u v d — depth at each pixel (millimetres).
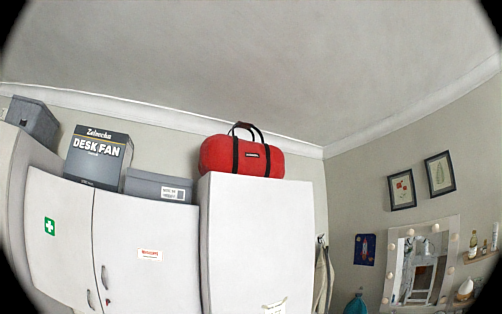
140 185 604
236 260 495
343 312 847
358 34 491
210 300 394
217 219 520
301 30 527
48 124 408
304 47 605
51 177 318
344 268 1132
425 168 749
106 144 623
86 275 276
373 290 786
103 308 242
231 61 691
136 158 878
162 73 718
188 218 597
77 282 230
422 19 288
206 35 551
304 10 442
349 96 883
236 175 609
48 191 292
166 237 527
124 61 590
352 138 1386
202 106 1014
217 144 777
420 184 766
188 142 1088
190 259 537
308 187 764
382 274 793
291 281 553
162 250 499
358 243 1109
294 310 500
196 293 484
